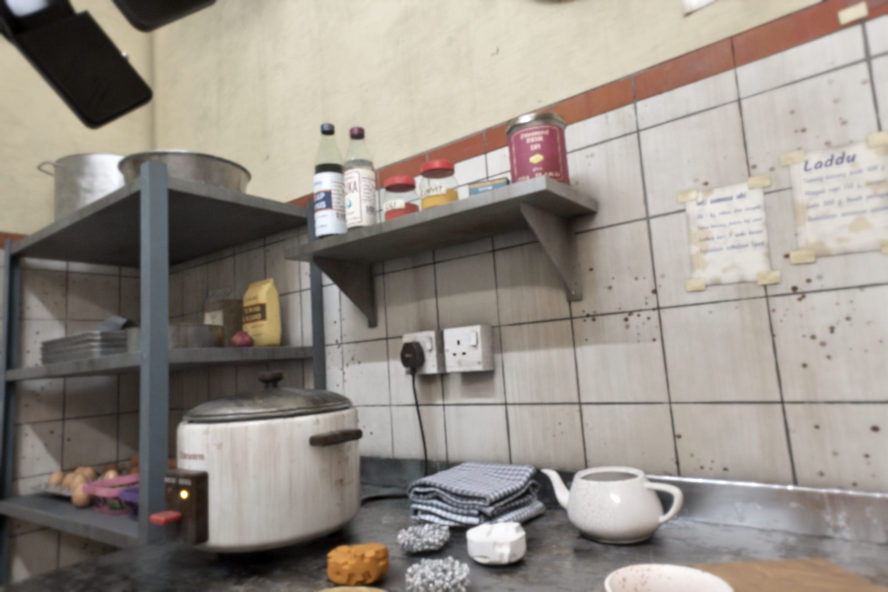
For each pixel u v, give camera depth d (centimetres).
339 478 83.5
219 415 81.3
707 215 86.0
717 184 85.5
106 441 177.0
